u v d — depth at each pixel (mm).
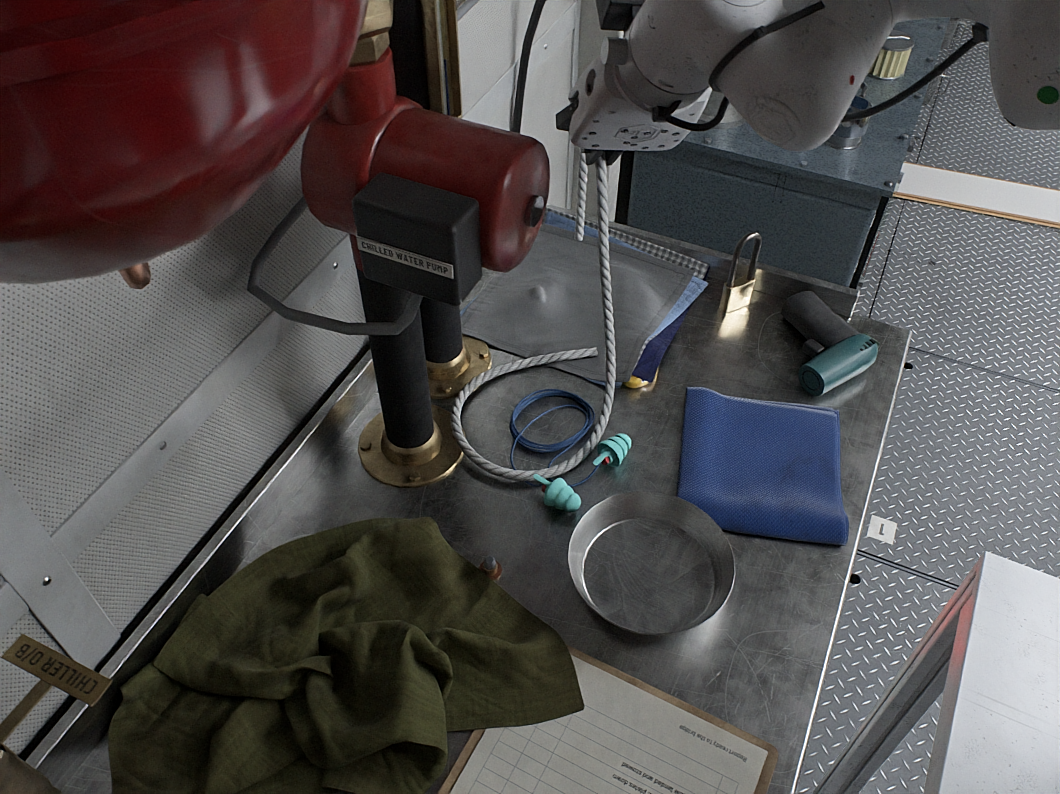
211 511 810
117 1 221
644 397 979
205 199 296
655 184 1578
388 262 618
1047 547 1885
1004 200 2708
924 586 1821
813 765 1577
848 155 1448
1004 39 463
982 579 866
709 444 922
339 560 791
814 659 773
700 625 794
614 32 1239
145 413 685
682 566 820
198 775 698
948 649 969
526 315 1054
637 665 768
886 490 1984
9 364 555
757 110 576
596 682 753
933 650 971
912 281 2467
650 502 848
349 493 890
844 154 1450
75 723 685
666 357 1021
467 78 1000
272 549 827
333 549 842
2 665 632
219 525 829
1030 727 768
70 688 468
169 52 238
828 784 1295
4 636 625
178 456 740
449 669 739
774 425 944
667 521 851
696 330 1052
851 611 1782
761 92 566
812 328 1015
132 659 726
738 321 1063
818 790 1373
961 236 2604
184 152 261
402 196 594
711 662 771
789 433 938
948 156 2887
